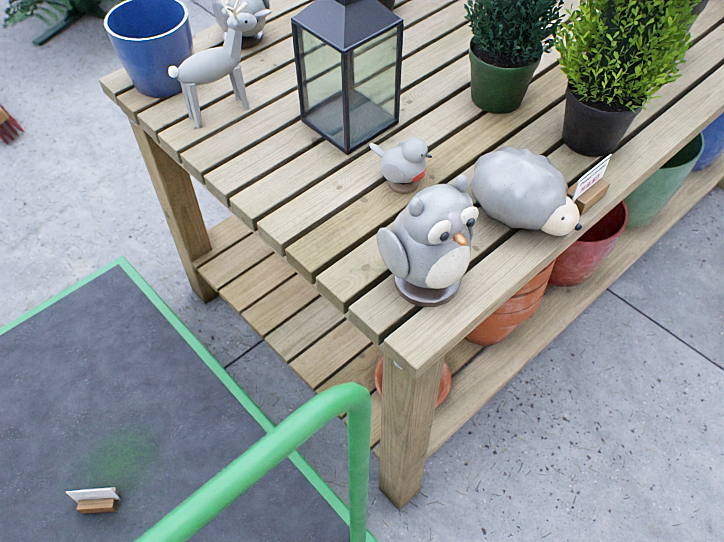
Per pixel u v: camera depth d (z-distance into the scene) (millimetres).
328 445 1558
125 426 1382
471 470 1515
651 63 1007
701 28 1358
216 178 1101
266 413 1611
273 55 1319
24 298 1838
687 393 1629
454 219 803
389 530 1435
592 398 1624
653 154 1123
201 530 1248
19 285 1867
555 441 1556
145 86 1214
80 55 2566
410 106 1213
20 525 1259
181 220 1549
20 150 2225
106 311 1566
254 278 1633
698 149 1579
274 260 1668
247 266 1657
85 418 1395
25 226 2008
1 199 2081
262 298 1610
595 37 941
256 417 1394
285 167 1116
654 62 961
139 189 2101
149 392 1431
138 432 1374
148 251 1939
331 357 1490
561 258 1493
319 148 1144
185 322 1781
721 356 1693
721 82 1244
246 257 1675
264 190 1082
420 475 1391
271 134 1179
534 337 1515
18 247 1956
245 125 1185
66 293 1605
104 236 1978
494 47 1076
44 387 1442
